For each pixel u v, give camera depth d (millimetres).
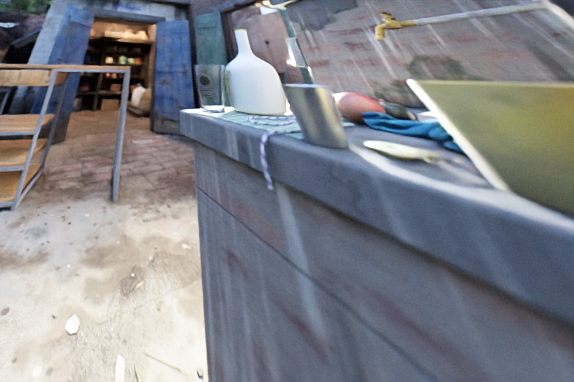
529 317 140
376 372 186
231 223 345
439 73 664
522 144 162
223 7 2937
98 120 3159
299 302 244
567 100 156
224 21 2857
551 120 156
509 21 582
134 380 490
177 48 3060
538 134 158
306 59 1035
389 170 211
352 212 216
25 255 817
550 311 129
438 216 172
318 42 1007
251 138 340
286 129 361
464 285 162
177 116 2536
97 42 4879
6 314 618
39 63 2477
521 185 162
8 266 770
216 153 414
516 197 166
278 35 5095
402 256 190
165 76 2884
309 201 261
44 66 1497
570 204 144
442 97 198
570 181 146
